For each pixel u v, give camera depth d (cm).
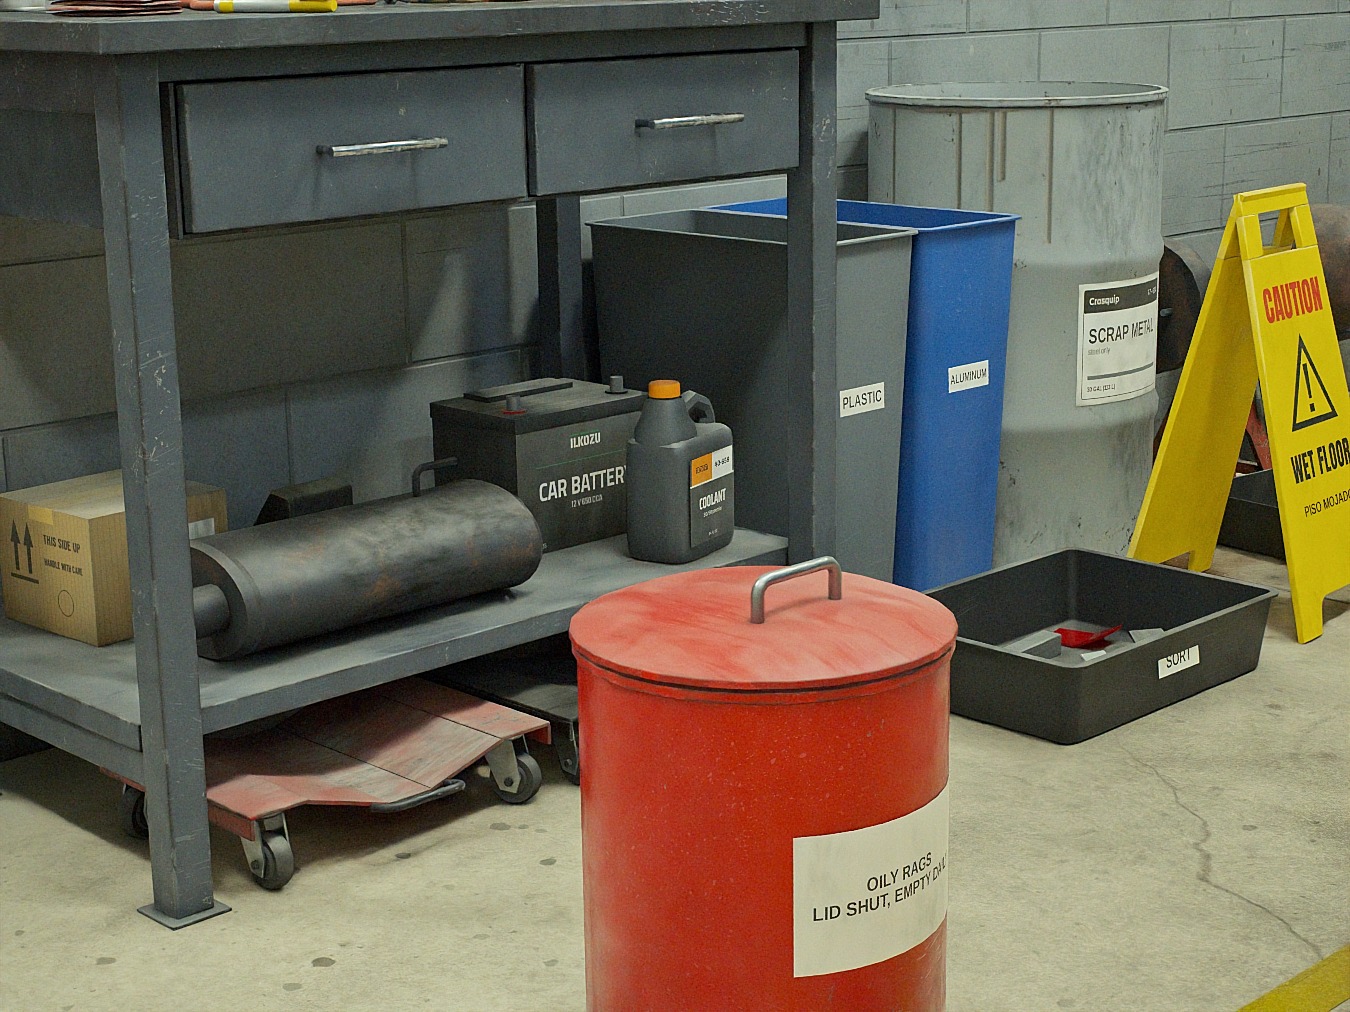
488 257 319.2
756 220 330.3
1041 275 337.0
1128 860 242.5
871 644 171.8
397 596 256.8
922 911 178.2
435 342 314.9
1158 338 381.2
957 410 323.4
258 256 292.3
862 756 170.7
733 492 294.5
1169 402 446.8
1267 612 303.3
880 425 311.8
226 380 291.8
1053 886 236.1
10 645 257.0
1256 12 446.7
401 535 259.1
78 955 223.3
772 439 307.5
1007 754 275.2
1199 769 269.1
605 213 333.5
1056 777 267.2
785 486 307.6
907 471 322.1
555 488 292.2
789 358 287.6
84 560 254.2
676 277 314.4
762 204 350.2
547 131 247.9
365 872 242.5
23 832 255.3
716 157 266.8
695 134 263.8
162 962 221.4
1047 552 324.7
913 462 321.0
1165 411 446.3
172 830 228.0
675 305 315.7
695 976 174.3
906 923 176.7
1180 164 436.4
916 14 375.3
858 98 368.5
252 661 249.7
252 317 293.1
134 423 219.0
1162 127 347.2
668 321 317.4
